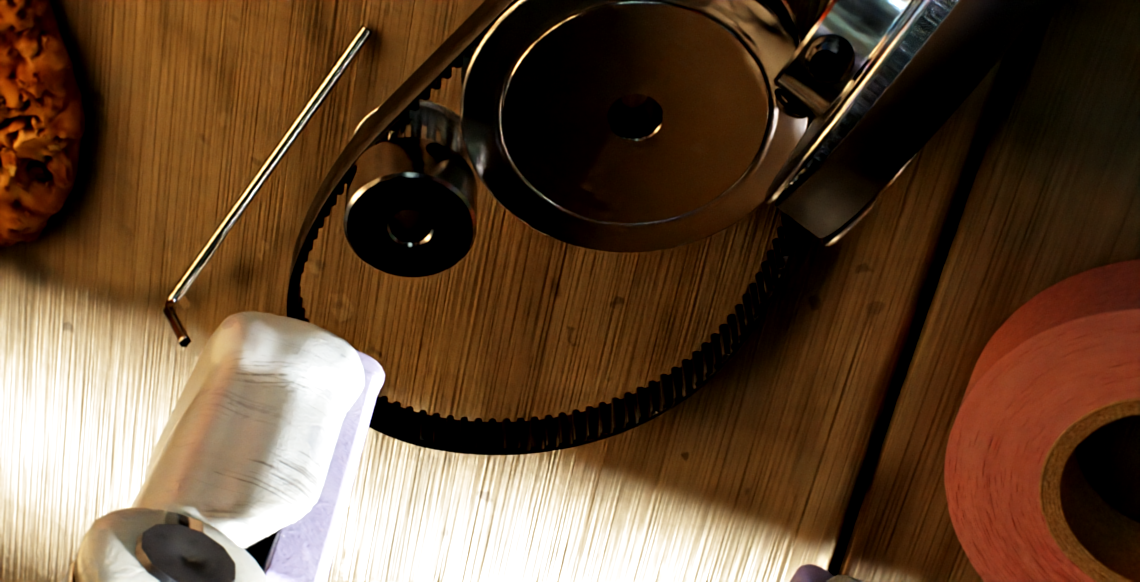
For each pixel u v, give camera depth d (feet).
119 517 0.400
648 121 0.813
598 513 0.984
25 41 0.943
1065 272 0.833
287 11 0.908
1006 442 0.831
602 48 0.779
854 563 0.943
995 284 0.847
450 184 0.792
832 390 0.902
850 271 0.870
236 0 0.915
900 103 0.619
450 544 1.028
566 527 0.995
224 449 0.447
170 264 1.004
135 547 0.393
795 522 0.944
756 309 0.874
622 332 0.927
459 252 0.813
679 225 0.835
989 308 0.854
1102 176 0.808
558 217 0.831
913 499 0.913
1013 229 0.832
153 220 0.995
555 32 0.774
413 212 0.825
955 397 0.880
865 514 0.929
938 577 0.929
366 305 0.973
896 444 0.903
